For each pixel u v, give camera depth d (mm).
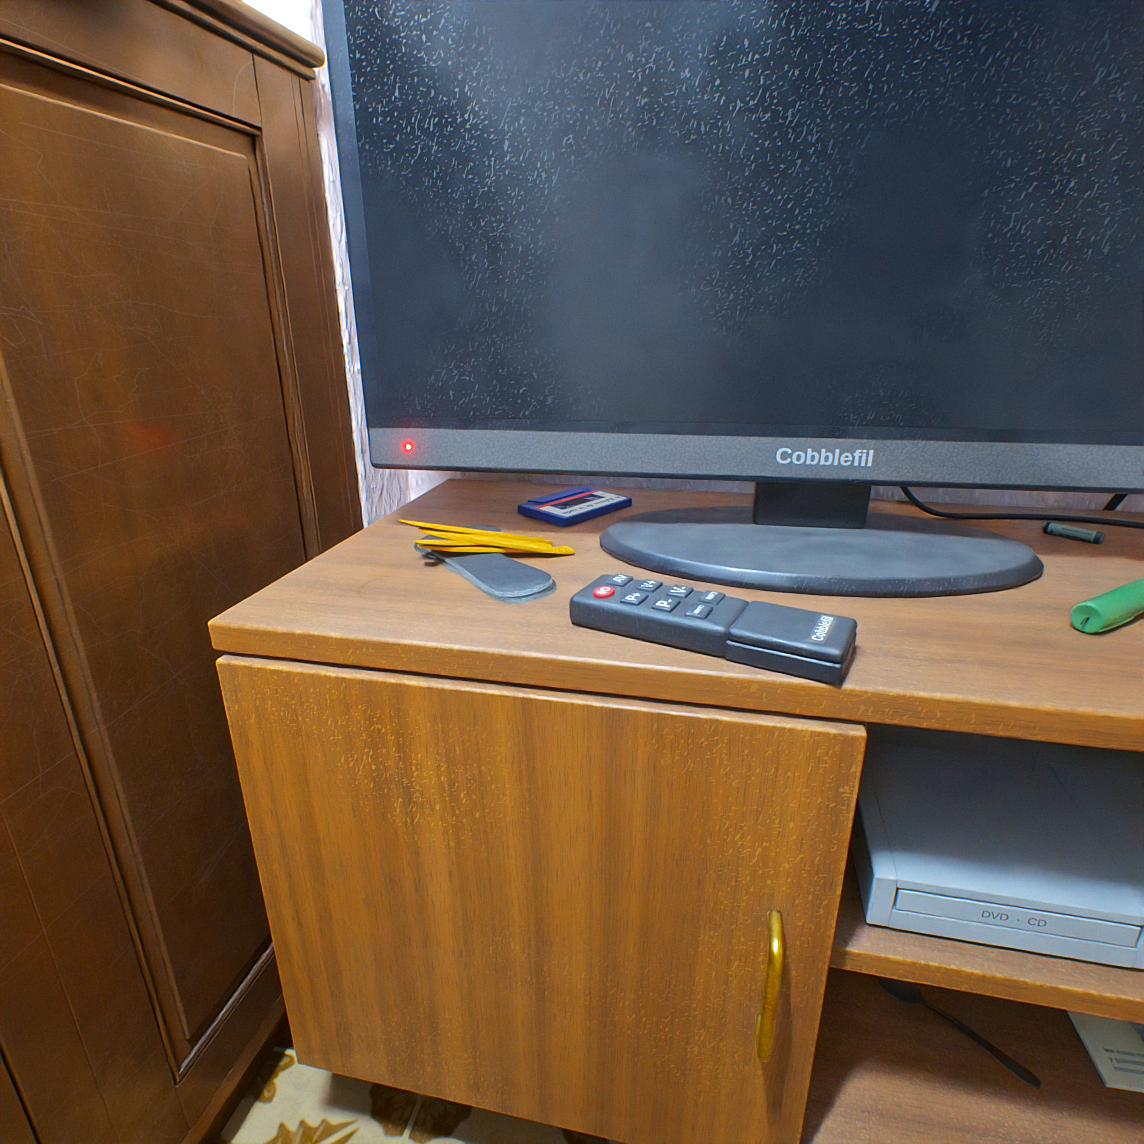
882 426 524
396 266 542
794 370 521
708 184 488
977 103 448
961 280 483
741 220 493
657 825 438
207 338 534
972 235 473
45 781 429
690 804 427
